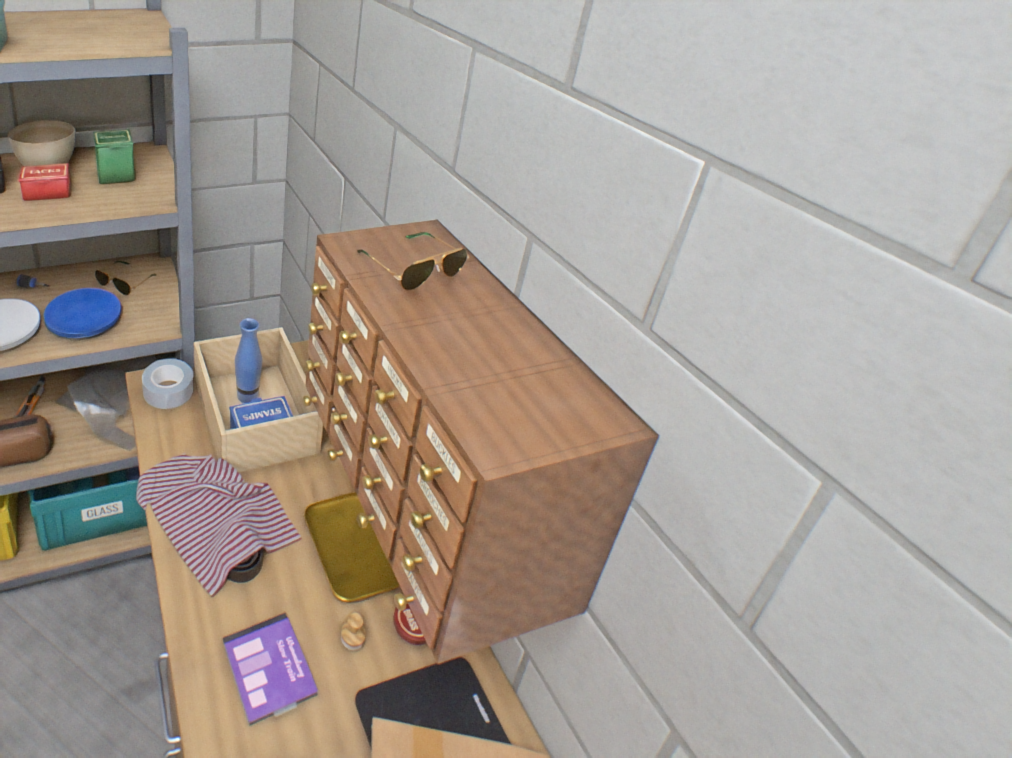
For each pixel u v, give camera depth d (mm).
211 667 1164
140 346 1740
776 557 671
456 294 1029
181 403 1701
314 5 1738
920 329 532
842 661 618
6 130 1802
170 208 1587
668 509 794
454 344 923
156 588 2092
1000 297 485
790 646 665
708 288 711
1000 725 510
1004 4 465
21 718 1769
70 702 1806
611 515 846
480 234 1115
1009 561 494
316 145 1837
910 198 530
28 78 1350
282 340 1761
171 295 1915
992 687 512
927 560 546
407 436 902
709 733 771
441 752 1048
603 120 828
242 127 2012
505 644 1171
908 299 538
